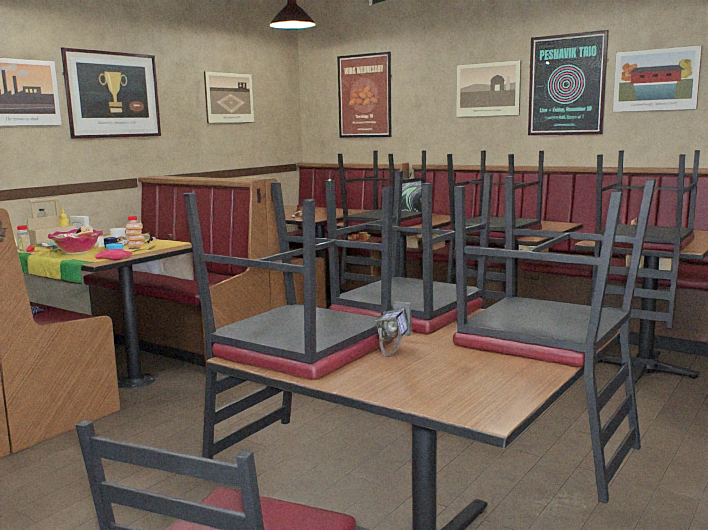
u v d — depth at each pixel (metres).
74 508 2.636
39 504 2.672
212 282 4.217
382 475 2.816
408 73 5.481
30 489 2.785
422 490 2.135
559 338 1.874
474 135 5.248
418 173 5.507
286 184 6.120
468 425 1.513
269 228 4.318
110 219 4.695
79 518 2.568
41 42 4.192
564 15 4.717
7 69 4.025
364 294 2.406
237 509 1.724
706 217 4.342
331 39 5.848
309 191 6.146
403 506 2.587
